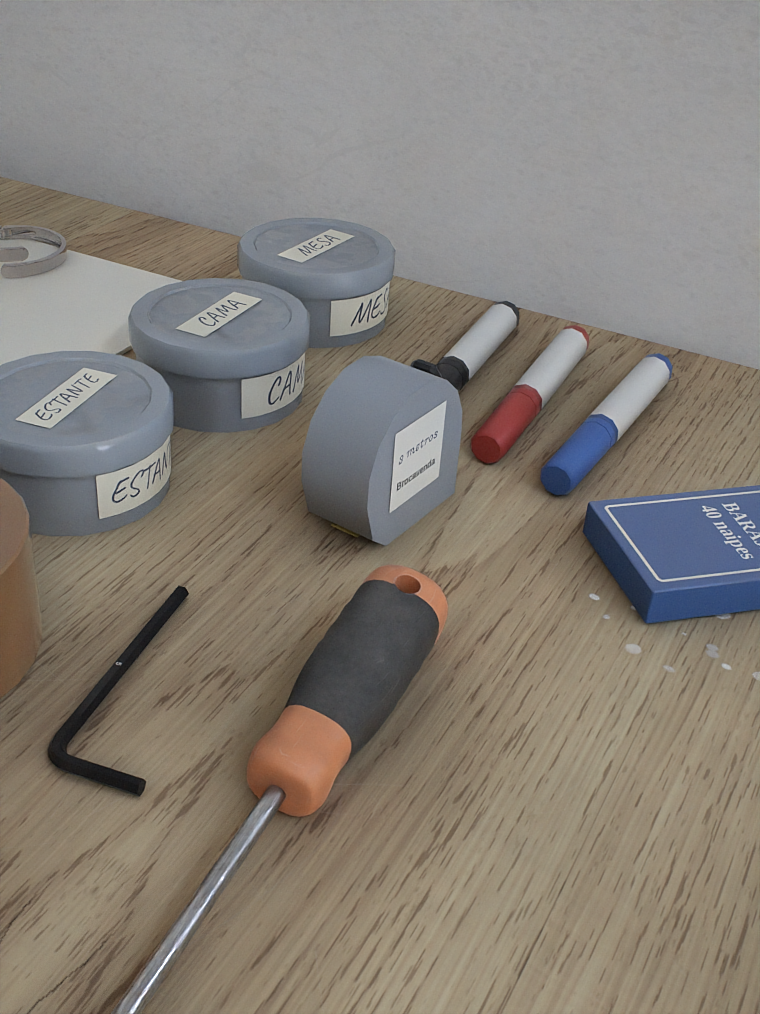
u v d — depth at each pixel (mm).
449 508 505
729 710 409
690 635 442
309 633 431
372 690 371
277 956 317
